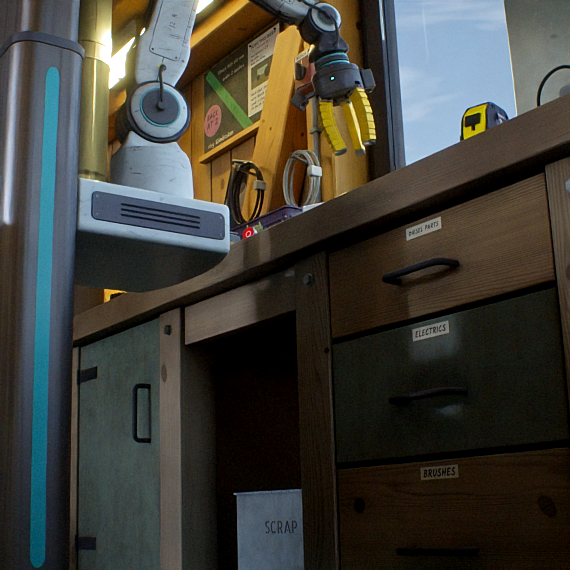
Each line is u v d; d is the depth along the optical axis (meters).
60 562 1.127
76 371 2.367
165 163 1.425
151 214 1.346
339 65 1.625
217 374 2.070
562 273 1.166
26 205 1.202
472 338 1.284
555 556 1.125
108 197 1.310
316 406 1.543
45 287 1.192
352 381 1.482
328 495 1.490
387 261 1.448
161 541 1.912
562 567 1.115
